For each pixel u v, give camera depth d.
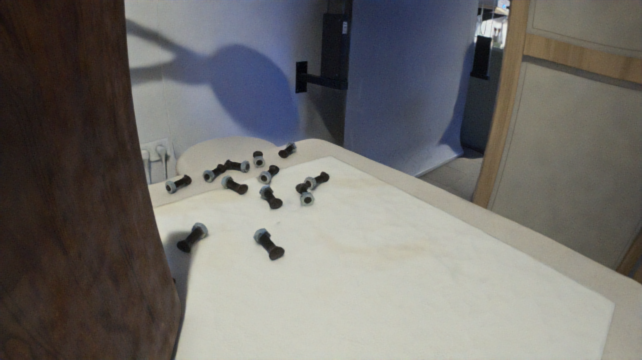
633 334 0.242
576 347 0.235
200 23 1.158
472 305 0.292
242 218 0.407
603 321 0.258
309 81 1.550
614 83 0.447
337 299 0.299
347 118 1.578
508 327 0.265
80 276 0.119
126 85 0.165
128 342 0.156
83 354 0.112
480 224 0.418
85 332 0.116
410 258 0.354
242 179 0.503
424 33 1.739
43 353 0.089
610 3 0.398
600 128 0.490
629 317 0.260
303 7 1.445
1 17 0.075
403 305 0.294
